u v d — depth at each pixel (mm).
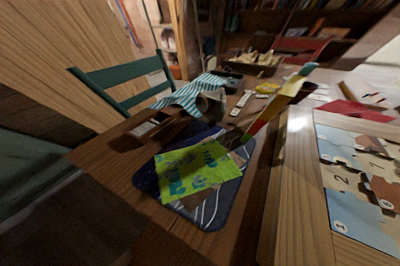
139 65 428
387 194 175
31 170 644
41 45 569
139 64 426
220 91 285
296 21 1591
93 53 776
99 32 774
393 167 214
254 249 161
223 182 224
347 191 178
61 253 588
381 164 219
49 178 733
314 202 167
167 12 1774
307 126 284
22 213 705
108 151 275
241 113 389
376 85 2107
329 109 407
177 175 231
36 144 690
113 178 230
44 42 575
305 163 211
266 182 227
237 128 336
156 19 1930
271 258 131
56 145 883
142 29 2116
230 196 206
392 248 134
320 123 292
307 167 206
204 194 207
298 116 312
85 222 677
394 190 179
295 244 136
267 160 262
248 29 1877
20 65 531
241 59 682
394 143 256
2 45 478
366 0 1151
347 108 413
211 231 172
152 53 2518
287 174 196
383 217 155
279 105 163
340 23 1451
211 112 285
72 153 270
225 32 1858
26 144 616
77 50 697
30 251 592
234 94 484
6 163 554
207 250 160
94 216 697
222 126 342
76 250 596
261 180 229
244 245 164
